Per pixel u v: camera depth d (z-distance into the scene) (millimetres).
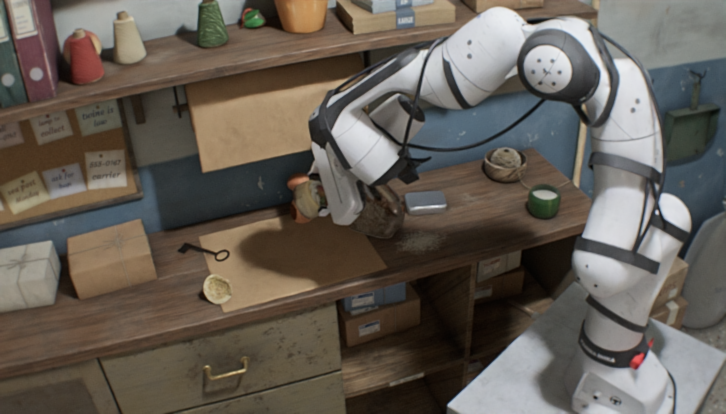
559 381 1260
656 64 1979
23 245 1536
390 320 1882
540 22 1063
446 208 1734
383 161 1195
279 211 1755
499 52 1003
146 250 1504
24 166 1483
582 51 912
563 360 1304
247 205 1760
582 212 1691
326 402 1699
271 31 1429
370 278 1520
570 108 1952
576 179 2041
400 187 1824
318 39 1371
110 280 1490
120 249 1510
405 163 1236
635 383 1133
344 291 1505
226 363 1518
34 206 1542
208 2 1330
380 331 1889
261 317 1466
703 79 2083
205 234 1684
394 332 1914
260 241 1650
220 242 1653
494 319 1939
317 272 1544
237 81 1405
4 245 1574
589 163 1010
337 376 1660
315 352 1591
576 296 1458
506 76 1042
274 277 1534
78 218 1612
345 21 1440
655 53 1955
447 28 1399
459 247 1598
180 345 1447
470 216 1700
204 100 1382
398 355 1842
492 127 1892
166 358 1453
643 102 939
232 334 1479
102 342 1371
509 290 2001
